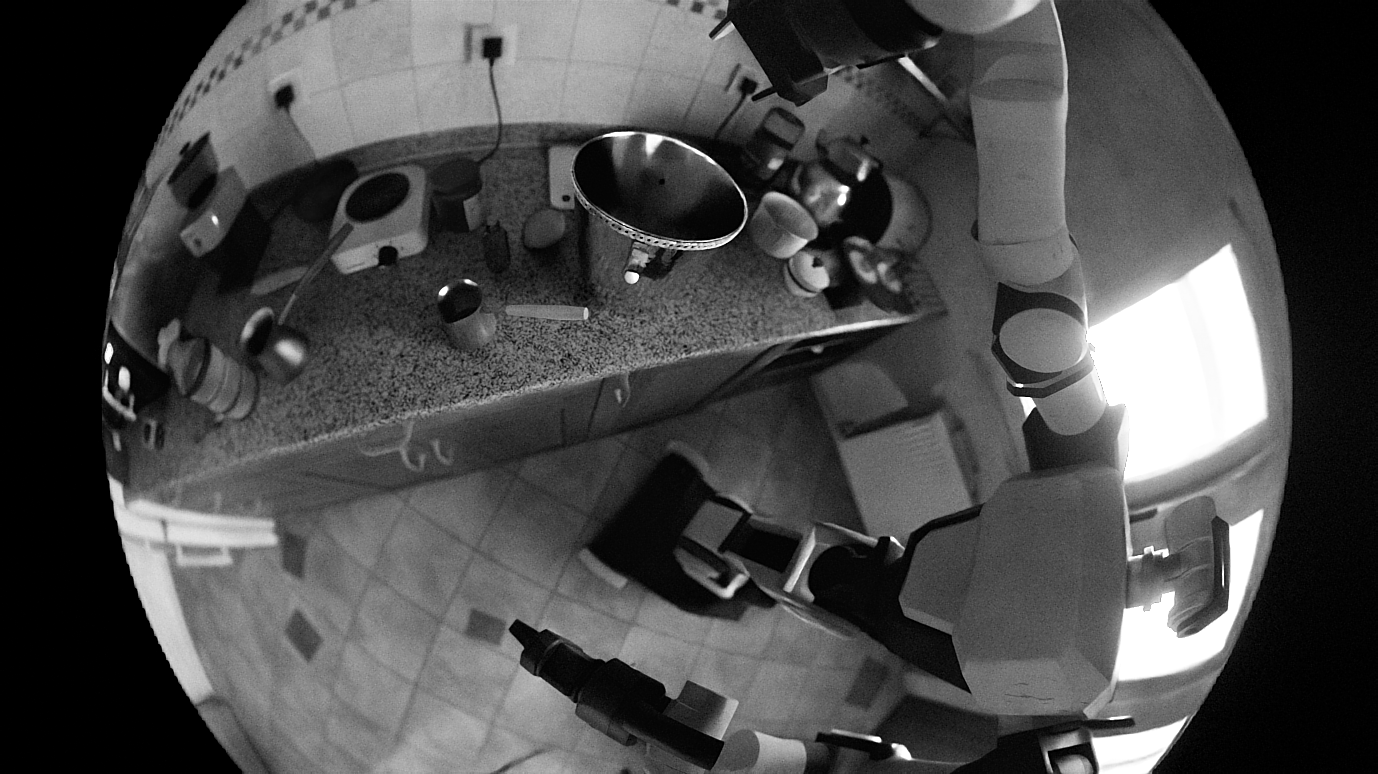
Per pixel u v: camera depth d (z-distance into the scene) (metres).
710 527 0.681
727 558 0.615
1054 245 0.134
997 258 0.175
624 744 0.213
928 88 0.429
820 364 1.732
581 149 0.314
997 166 0.127
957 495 1.033
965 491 1.000
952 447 1.038
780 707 1.116
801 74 0.186
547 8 0.294
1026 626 0.144
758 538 0.647
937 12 0.064
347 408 0.288
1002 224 0.153
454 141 0.454
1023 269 0.161
